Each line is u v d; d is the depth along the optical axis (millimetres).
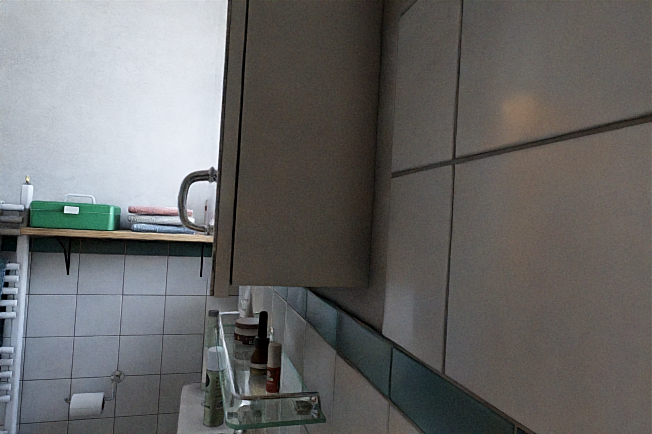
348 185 443
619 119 179
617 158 179
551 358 205
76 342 1523
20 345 1405
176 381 1621
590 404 184
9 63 1475
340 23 441
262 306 1083
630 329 169
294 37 427
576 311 193
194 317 1642
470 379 263
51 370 1500
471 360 264
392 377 365
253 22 415
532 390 215
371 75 451
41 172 1501
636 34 174
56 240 1506
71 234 1343
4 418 1384
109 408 1553
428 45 340
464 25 293
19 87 1483
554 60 215
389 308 379
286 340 784
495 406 241
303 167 429
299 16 428
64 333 1512
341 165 441
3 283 1365
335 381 507
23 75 1487
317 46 434
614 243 178
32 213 1322
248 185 413
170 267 1617
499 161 250
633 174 172
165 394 1610
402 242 362
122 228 1577
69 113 1528
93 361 1539
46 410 1495
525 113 232
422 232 331
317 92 433
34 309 1486
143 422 1587
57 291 1506
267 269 418
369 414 406
